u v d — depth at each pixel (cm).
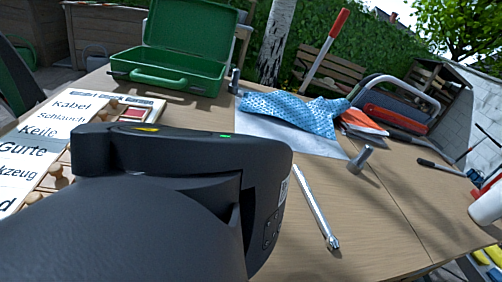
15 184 14.0
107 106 28.3
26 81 78.2
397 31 256.5
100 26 156.7
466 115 261.9
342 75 277.9
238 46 263.2
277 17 191.8
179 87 37.6
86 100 28.4
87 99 28.7
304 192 26.7
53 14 154.2
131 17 157.8
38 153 17.6
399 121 71.1
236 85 49.2
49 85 144.2
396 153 52.0
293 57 278.4
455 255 24.8
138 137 5.2
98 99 29.7
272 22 197.2
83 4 136.4
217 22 52.6
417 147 64.7
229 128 35.8
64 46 187.4
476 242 29.1
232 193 6.5
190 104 38.8
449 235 28.7
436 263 22.7
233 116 39.9
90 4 138.2
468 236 30.0
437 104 69.2
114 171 5.3
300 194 27.2
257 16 238.5
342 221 25.2
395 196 33.9
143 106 31.3
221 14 52.1
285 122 44.8
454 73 229.5
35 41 148.1
